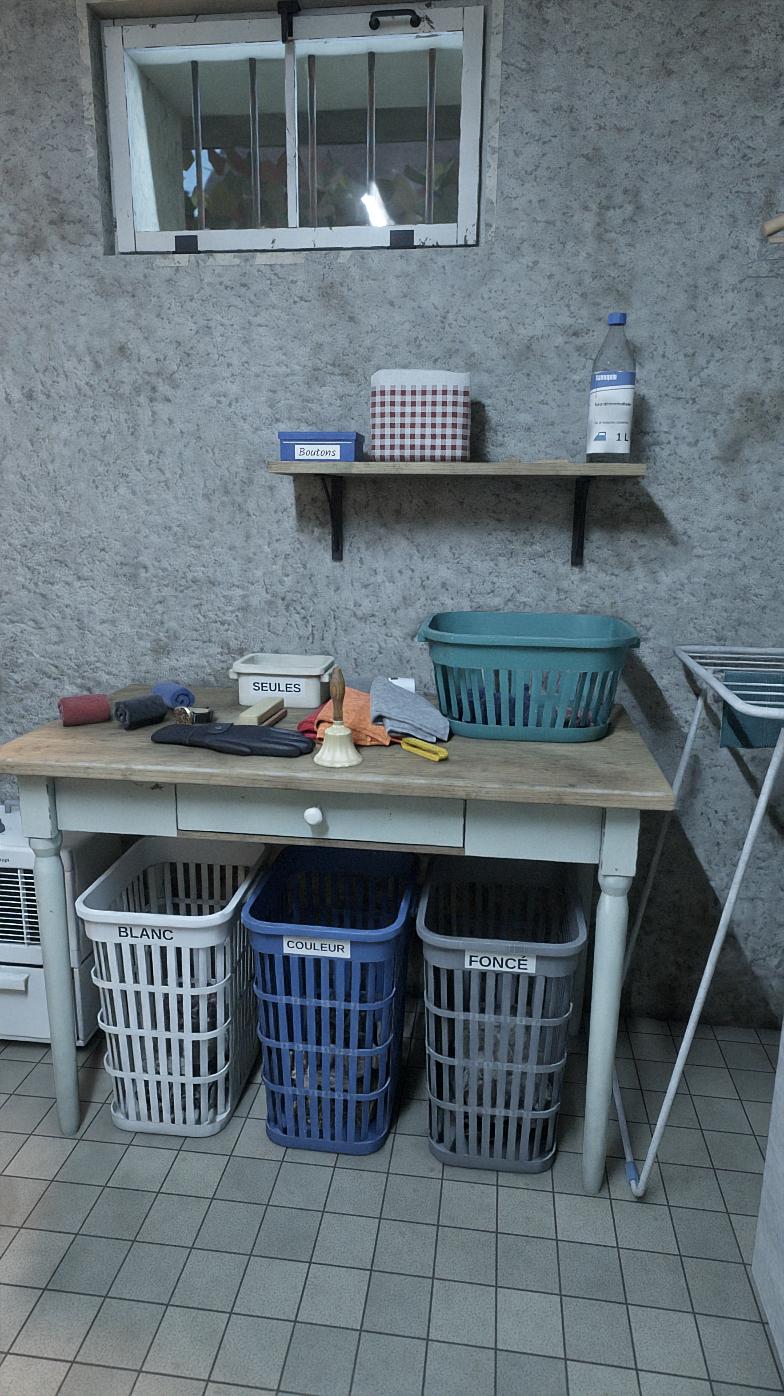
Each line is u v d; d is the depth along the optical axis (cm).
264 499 184.6
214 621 192.5
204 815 144.1
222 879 207.4
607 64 158.2
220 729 146.9
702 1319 128.4
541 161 163.1
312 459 166.0
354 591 186.5
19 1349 122.8
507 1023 146.6
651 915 195.6
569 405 172.2
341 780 133.2
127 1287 132.2
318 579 187.2
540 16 158.0
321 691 177.0
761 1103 174.2
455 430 161.5
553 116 161.2
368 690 177.7
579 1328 126.6
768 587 175.1
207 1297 130.7
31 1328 125.8
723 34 154.8
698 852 190.4
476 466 157.5
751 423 168.9
